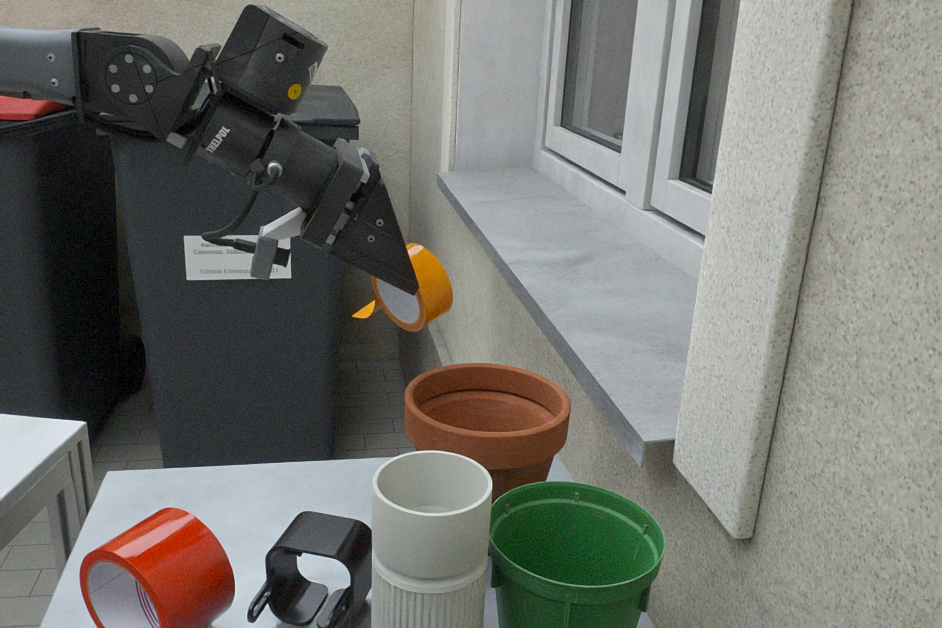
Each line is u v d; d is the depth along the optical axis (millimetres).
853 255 510
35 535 2042
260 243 661
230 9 2678
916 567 456
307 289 2147
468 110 1946
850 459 515
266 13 589
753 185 592
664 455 795
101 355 2516
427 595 521
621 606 554
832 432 533
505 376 815
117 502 808
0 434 892
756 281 589
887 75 475
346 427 2647
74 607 663
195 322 2122
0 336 2050
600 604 545
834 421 531
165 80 590
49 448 869
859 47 499
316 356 2226
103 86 589
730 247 626
